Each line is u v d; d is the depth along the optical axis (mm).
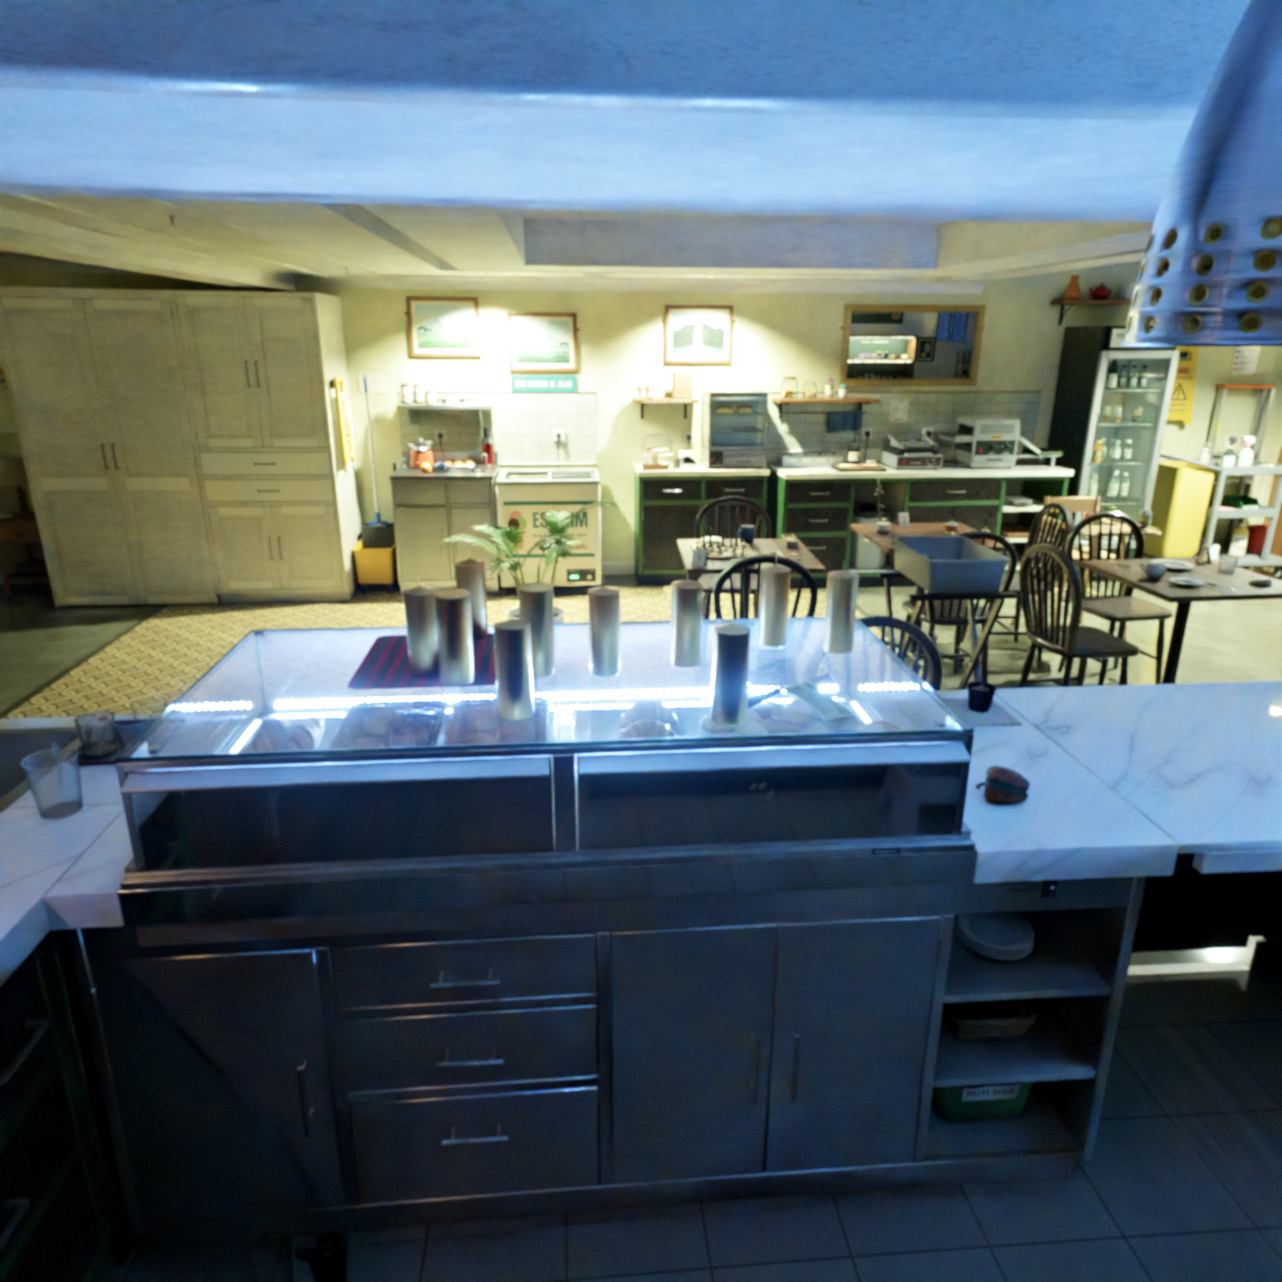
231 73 973
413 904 1671
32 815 1863
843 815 1712
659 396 7088
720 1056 1881
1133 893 1843
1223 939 2835
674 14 984
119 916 1624
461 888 1670
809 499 6820
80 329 5956
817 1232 2004
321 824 1622
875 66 1017
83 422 6136
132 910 1624
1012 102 1053
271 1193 1888
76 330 5962
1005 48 1023
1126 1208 2070
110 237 3838
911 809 1721
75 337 5973
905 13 1003
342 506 6565
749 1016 1856
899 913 1809
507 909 1720
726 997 1836
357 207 3632
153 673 5259
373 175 1752
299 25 958
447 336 6808
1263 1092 2390
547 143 1446
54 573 6428
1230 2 1029
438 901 1674
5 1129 1539
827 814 1708
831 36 1004
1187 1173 2158
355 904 1660
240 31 955
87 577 6458
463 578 2104
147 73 969
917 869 1745
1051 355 7260
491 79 993
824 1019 1875
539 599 1780
